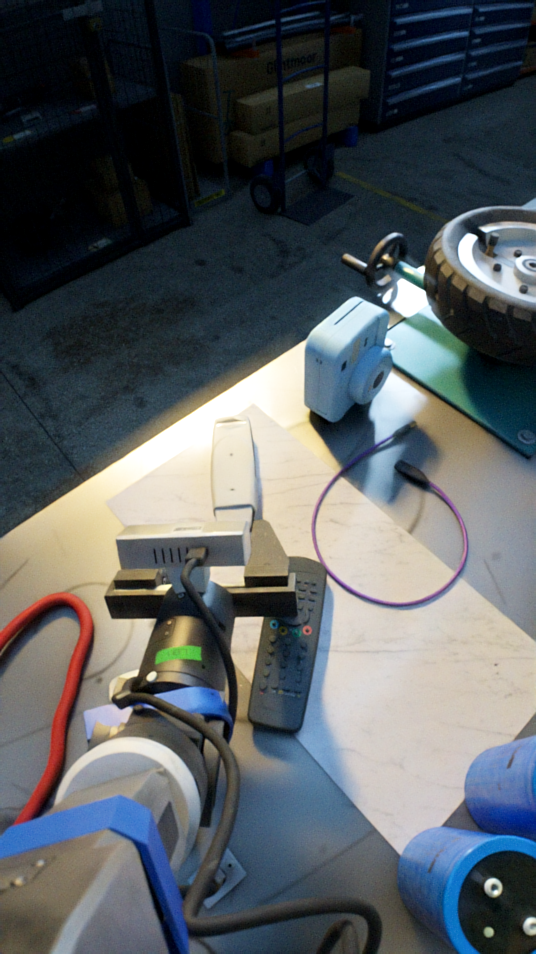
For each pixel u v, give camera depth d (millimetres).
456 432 606
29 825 136
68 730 434
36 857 110
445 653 459
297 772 410
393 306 747
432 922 268
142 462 601
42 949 61
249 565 393
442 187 2748
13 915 73
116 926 80
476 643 462
